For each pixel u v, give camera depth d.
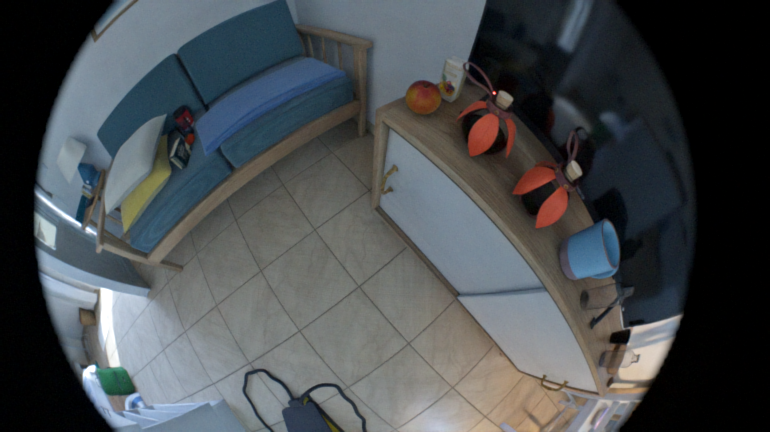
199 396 0.522
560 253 0.233
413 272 0.837
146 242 0.523
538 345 0.327
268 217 0.939
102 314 0.522
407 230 0.704
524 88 0.247
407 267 0.846
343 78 0.754
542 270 0.233
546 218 0.217
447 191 0.386
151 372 0.493
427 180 0.421
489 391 0.585
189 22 0.392
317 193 0.989
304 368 0.669
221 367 0.628
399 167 0.483
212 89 0.691
